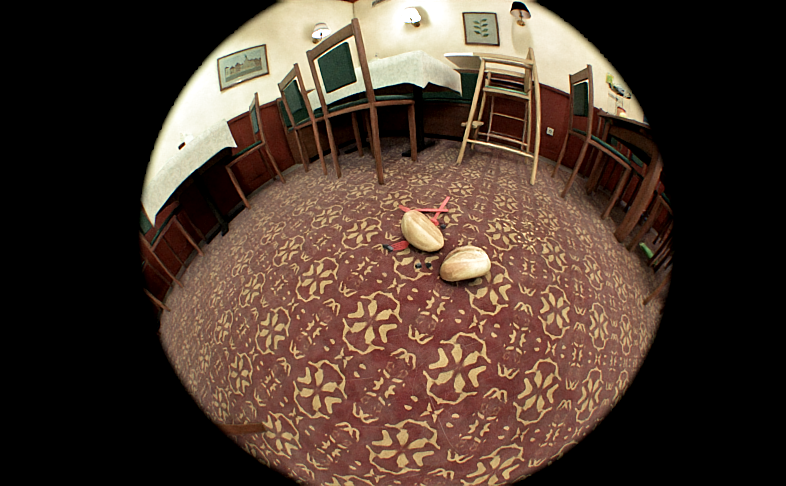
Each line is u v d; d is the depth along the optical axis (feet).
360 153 4.193
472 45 2.725
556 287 1.161
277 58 2.023
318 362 0.925
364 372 0.898
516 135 4.604
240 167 3.316
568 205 2.127
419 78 1.908
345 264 1.623
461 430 0.515
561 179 2.984
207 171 2.161
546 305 1.068
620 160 0.861
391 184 2.773
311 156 4.617
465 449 0.378
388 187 2.701
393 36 3.365
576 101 1.191
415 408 0.692
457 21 2.001
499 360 0.858
